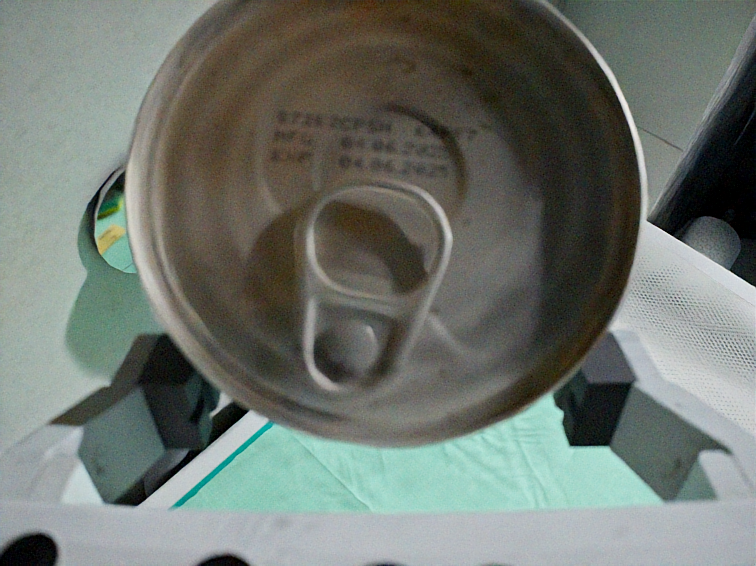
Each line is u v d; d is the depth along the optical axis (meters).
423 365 0.090
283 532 0.063
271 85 0.094
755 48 0.548
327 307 0.089
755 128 1.661
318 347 0.088
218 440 0.400
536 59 0.097
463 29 0.097
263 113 0.094
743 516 0.063
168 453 0.403
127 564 0.059
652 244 0.514
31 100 0.215
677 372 0.438
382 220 0.093
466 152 0.095
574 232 0.094
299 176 0.093
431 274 0.090
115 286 0.313
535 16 0.098
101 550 0.060
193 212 0.091
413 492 0.380
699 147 0.641
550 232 0.093
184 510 0.067
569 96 0.096
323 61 0.095
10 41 0.195
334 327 0.088
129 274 0.316
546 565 0.059
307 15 0.096
